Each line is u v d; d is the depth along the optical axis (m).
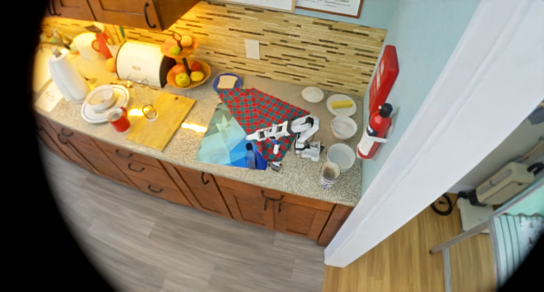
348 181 1.042
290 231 1.528
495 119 0.394
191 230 1.622
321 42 1.211
